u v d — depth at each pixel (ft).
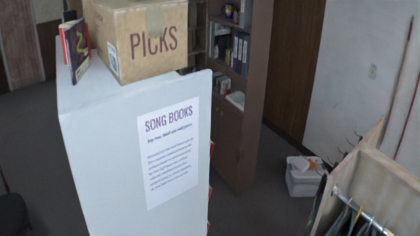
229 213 7.914
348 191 3.533
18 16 14.191
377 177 3.047
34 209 7.509
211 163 9.541
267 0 6.269
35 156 9.784
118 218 2.190
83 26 2.189
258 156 10.296
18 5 13.966
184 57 2.284
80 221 7.366
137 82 2.048
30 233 6.725
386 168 2.731
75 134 1.699
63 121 1.614
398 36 6.031
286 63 10.341
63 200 7.993
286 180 9.118
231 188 8.815
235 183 8.282
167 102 2.104
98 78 2.119
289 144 10.979
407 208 2.649
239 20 6.771
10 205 5.736
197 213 2.876
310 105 9.628
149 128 2.076
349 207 2.929
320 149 9.546
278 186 8.874
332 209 3.204
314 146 9.800
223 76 8.533
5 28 13.859
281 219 7.668
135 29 1.884
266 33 6.659
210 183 9.018
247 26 6.554
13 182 8.393
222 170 8.893
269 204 8.196
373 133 3.457
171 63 2.209
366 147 3.092
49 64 16.428
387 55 6.475
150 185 2.290
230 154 8.220
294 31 9.613
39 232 6.814
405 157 6.399
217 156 9.021
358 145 3.111
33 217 7.236
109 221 2.138
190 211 2.784
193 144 2.451
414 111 5.948
